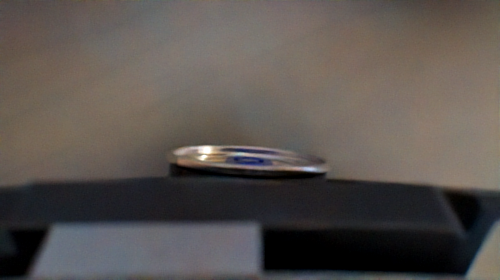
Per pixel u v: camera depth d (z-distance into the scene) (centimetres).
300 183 5.4
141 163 16.8
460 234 5.1
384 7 16.6
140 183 5.3
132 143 16.8
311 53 16.7
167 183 5.3
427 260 5.4
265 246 5.1
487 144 17.2
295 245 5.1
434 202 5.3
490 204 5.9
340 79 16.8
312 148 17.0
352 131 17.0
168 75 16.6
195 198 5.1
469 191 6.9
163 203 5.0
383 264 5.4
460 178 17.3
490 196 6.1
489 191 7.3
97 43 16.4
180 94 16.7
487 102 17.1
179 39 16.5
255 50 16.6
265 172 11.4
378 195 5.3
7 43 16.3
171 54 16.5
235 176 11.5
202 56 16.6
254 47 16.6
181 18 16.4
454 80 16.9
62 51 16.4
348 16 16.6
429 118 17.0
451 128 17.1
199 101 16.7
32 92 16.5
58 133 16.6
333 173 17.1
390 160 17.1
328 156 17.0
